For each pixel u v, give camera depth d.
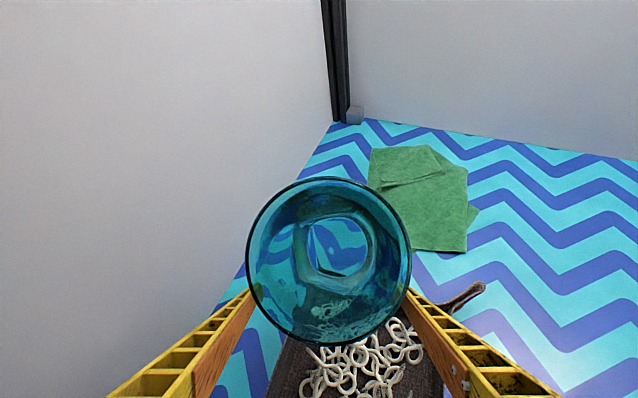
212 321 0.116
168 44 0.224
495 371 0.079
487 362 0.091
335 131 0.569
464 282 0.355
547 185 0.429
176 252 0.288
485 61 0.417
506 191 0.432
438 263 0.375
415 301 0.132
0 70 0.146
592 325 0.310
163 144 0.243
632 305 0.318
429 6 0.394
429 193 0.424
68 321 0.208
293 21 0.371
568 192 0.417
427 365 0.305
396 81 0.497
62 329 0.206
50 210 0.181
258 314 0.362
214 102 0.283
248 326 0.354
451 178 0.435
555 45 0.370
